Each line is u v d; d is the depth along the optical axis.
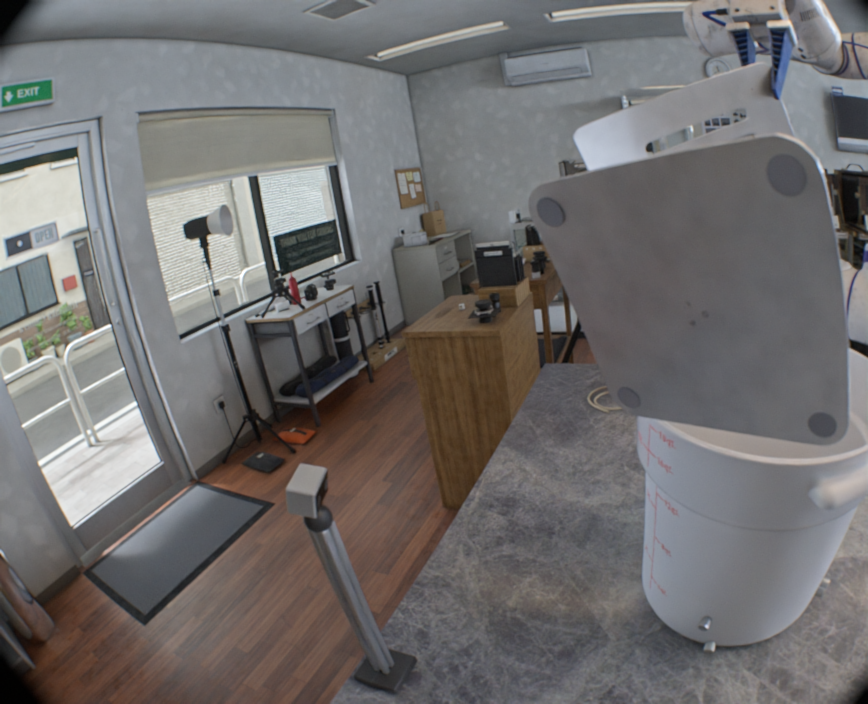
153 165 2.203
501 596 0.603
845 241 3.271
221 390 2.686
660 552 0.465
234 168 2.782
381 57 3.873
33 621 1.167
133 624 1.393
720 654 0.416
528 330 1.949
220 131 2.636
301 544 1.888
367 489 2.237
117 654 1.223
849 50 0.618
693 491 0.377
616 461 0.855
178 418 2.379
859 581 0.413
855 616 0.367
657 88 3.467
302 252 3.536
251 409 2.684
